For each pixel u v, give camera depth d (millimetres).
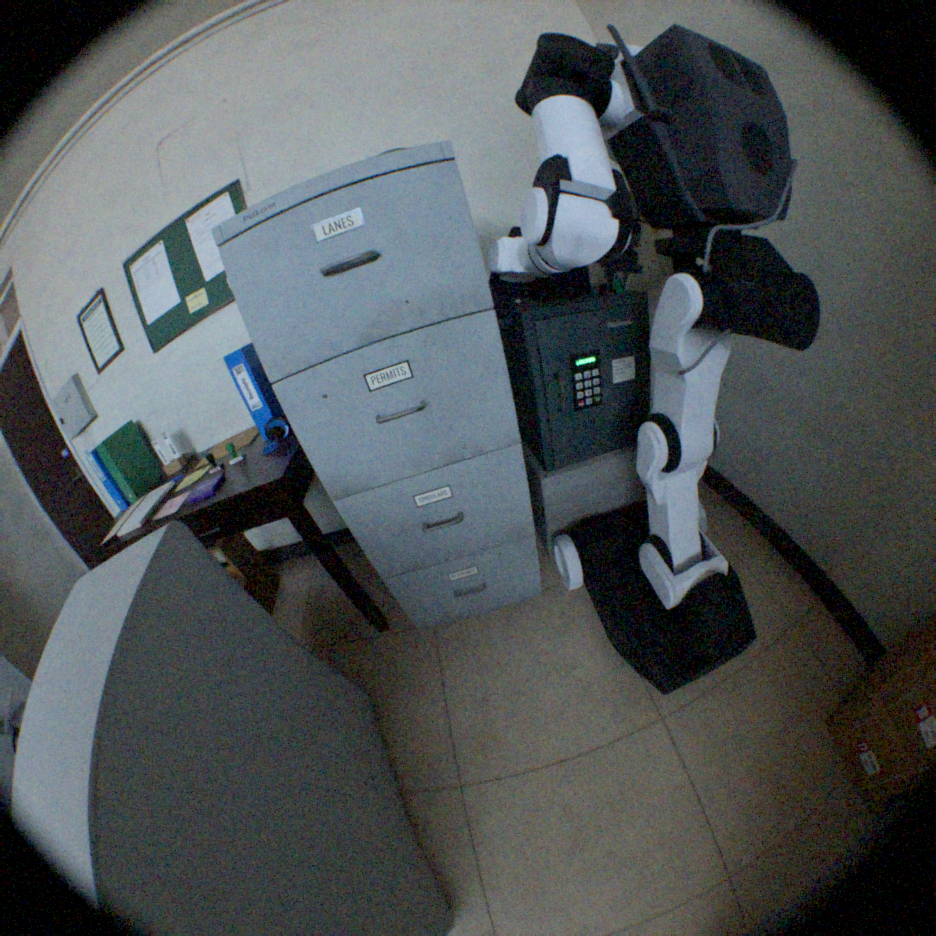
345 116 634
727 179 201
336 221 432
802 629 605
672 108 180
